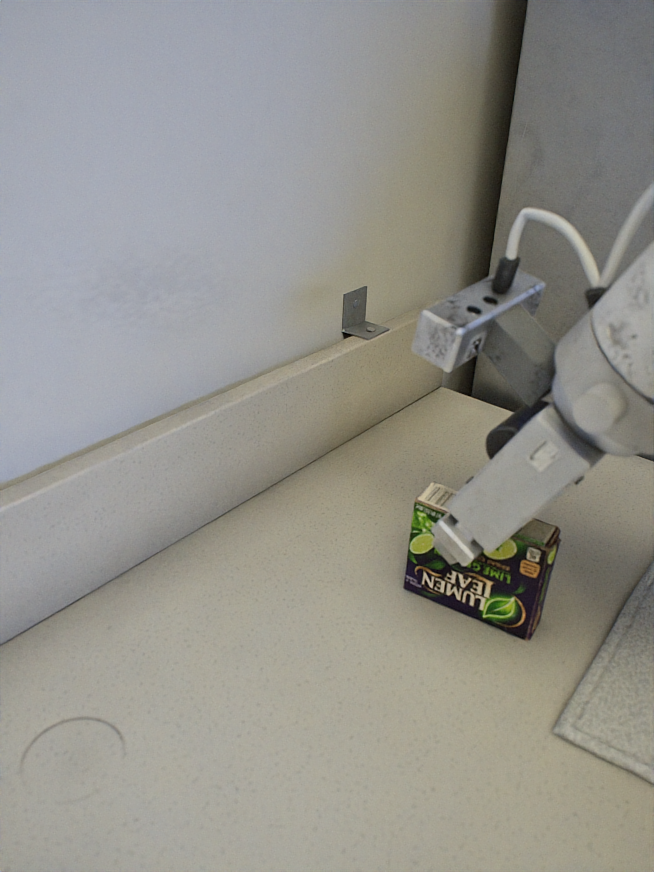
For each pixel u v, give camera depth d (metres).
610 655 0.469
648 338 0.327
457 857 0.359
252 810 0.376
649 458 0.704
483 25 0.689
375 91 0.605
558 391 0.383
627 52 0.598
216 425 0.546
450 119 0.699
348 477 0.640
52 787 0.383
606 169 0.639
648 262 0.330
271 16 0.499
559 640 0.484
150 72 0.445
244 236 0.547
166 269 0.503
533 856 0.360
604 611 0.509
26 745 0.403
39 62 0.393
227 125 0.502
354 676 0.452
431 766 0.401
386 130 0.632
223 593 0.511
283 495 0.614
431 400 0.770
